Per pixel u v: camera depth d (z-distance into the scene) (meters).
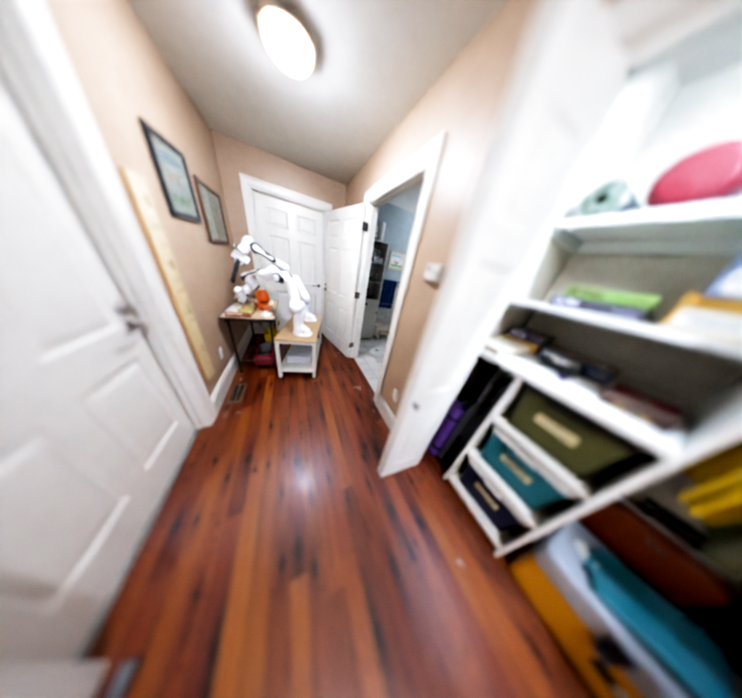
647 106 0.757
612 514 0.882
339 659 0.665
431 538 1.022
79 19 0.648
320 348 2.894
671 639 0.600
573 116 0.446
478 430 1.050
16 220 0.519
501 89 0.675
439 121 0.947
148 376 0.944
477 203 0.502
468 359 0.864
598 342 1.038
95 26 0.704
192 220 1.328
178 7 0.853
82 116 0.621
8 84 0.520
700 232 0.709
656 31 0.394
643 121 0.791
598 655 0.644
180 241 1.164
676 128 0.795
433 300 1.068
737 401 0.523
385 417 1.733
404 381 1.413
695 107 0.756
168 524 0.889
